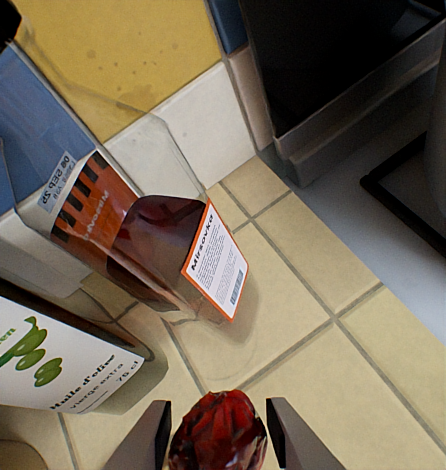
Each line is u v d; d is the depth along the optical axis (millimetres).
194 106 292
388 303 275
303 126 338
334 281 294
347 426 249
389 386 252
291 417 136
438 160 265
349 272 293
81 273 354
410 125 384
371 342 267
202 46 262
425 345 256
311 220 323
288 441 121
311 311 289
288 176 394
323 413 256
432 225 333
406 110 384
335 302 286
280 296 301
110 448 288
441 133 248
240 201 353
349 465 239
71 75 231
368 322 273
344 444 245
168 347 310
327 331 279
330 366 268
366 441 242
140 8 225
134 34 233
